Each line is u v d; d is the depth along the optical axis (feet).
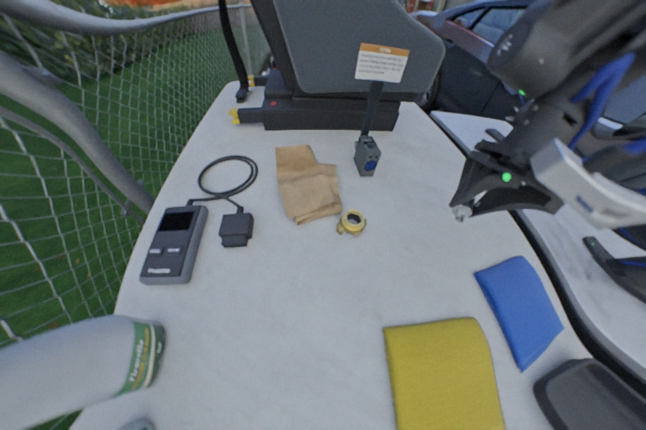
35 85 0.780
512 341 0.630
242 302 0.704
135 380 0.391
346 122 1.461
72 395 0.264
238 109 1.349
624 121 1.826
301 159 1.073
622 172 1.796
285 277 0.779
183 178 1.071
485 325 0.704
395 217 1.018
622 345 0.616
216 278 0.748
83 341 0.281
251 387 0.542
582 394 0.506
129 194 1.719
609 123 1.873
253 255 0.825
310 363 0.604
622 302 0.745
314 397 0.544
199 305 0.678
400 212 1.043
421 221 1.017
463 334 0.646
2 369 0.215
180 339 0.597
